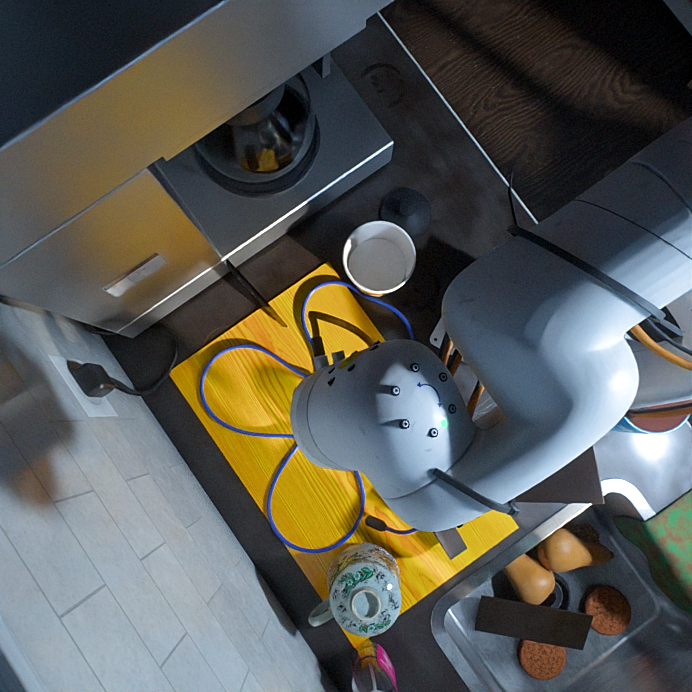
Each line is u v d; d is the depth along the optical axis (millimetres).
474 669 840
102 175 464
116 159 458
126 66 380
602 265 312
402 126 882
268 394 849
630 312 322
